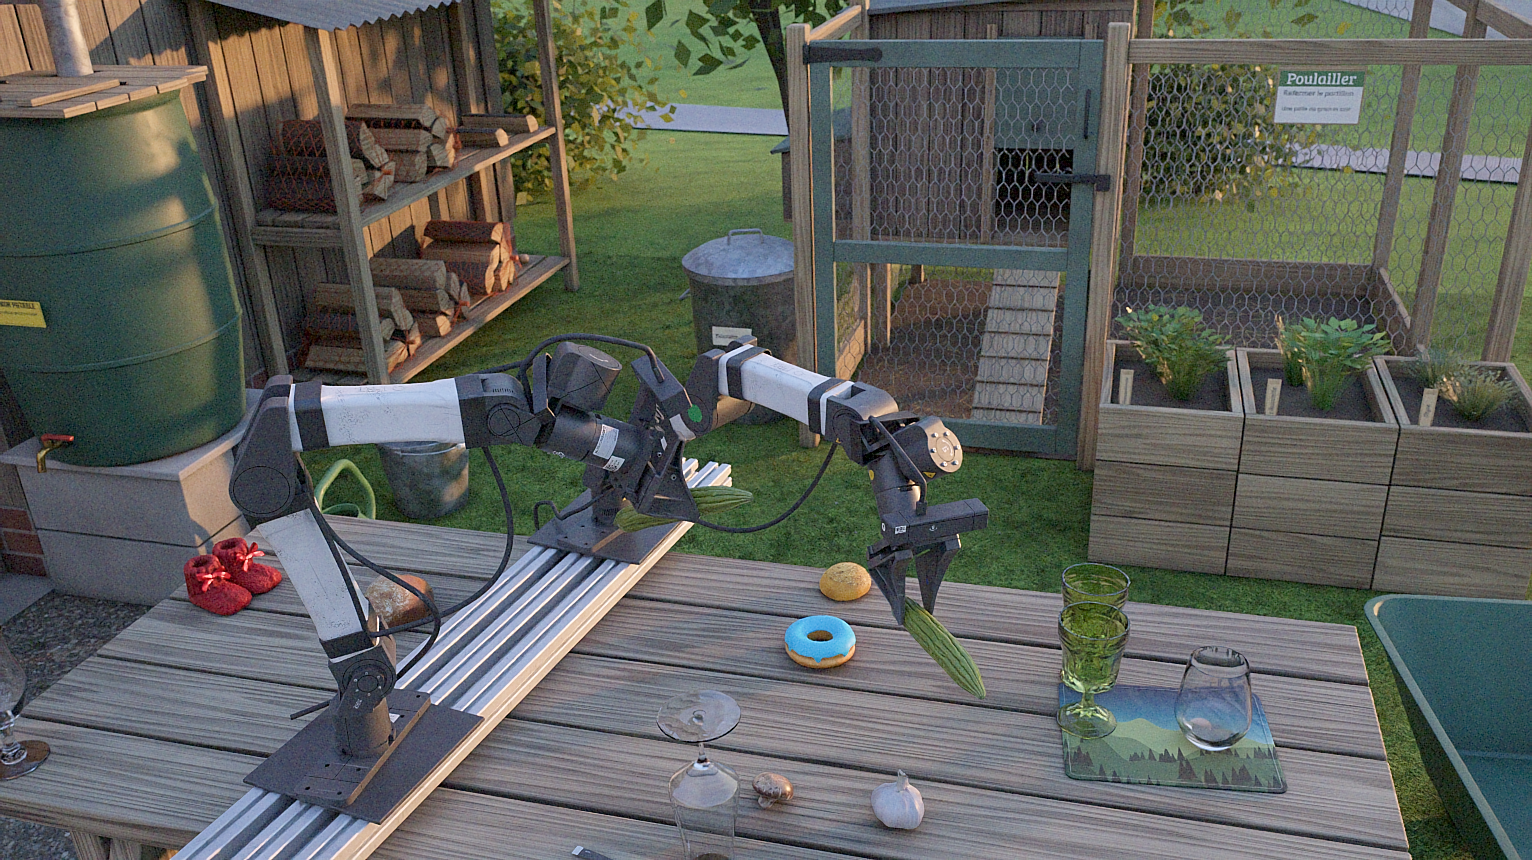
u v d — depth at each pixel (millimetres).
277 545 1347
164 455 3146
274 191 4139
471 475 3961
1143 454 3188
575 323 5207
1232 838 1380
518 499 3765
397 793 1426
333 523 2114
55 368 2959
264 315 4181
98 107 2741
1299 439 3066
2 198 2809
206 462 3171
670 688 1665
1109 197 3479
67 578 3366
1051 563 3354
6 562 3493
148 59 3666
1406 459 3018
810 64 3545
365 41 4680
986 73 4280
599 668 1712
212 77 3862
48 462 3178
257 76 4133
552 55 5186
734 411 1720
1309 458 3079
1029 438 3836
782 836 1410
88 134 2814
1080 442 3798
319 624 1397
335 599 1392
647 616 1824
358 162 4094
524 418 1352
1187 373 3293
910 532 1448
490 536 2054
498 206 5765
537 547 1933
